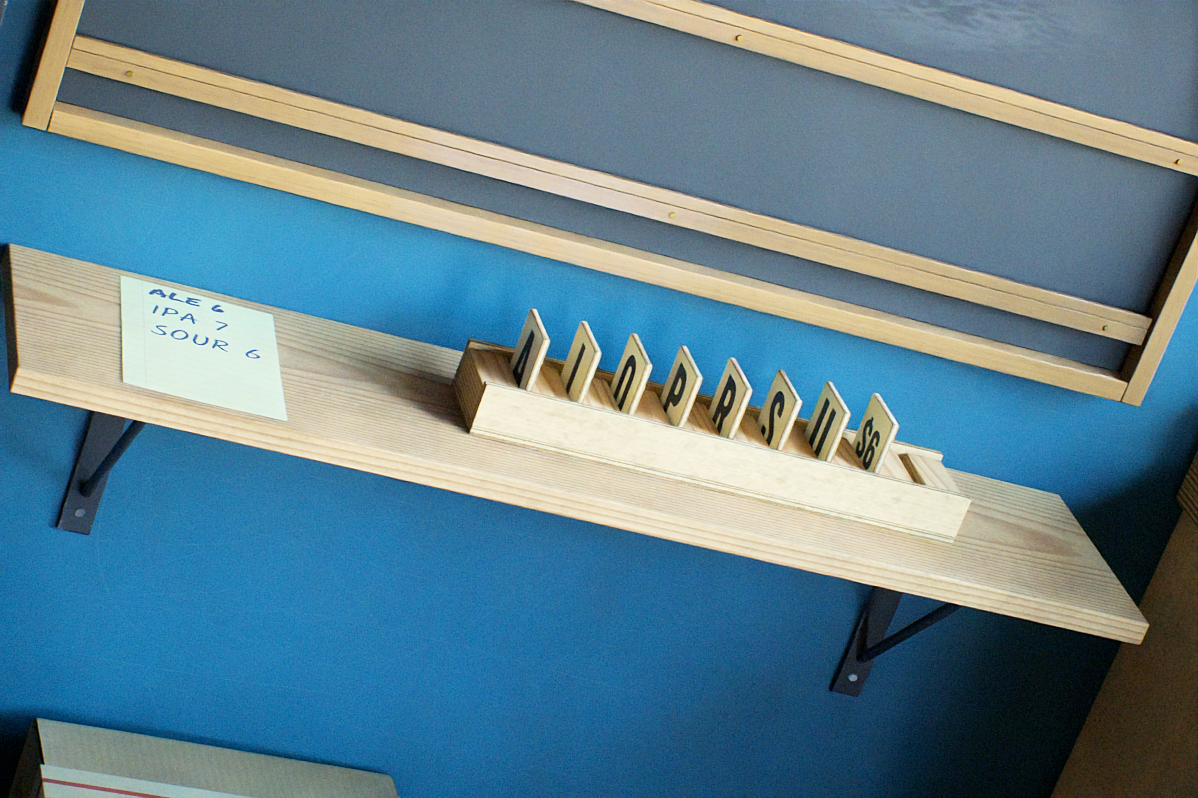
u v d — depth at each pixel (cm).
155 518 262.8
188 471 261.5
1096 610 257.9
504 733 279.2
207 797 263.1
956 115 259.8
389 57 247.5
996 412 274.9
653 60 252.2
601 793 284.2
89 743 264.6
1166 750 276.0
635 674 279.3
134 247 251.8
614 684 279.3
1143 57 261.0
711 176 257.8
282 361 246.4
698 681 281.0
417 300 258.9
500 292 260.1
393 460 238.3
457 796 281.2
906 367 271.1
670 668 279.8
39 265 247.0
